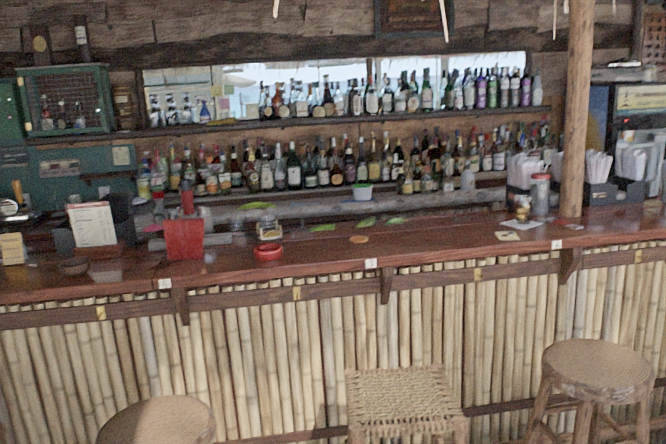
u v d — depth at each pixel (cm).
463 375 219.0
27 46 360.1
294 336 199.1
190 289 190.5
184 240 187.6
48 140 354.5
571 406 193.0
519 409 222.0
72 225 191.6
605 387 160.6
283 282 193.7
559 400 224.0
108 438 149.2
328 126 405.9
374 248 191.8
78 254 194.4
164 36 372.0
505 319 212.7
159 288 174.1
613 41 423.3
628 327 222.8
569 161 214.8
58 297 169.8
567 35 417.1
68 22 359.5
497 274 203.7
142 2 365.0
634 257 211.1
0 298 167.1
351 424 151.4
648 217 211.7
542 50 417.2
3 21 353.9
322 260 181.9
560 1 406.9
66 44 363.7
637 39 417.2
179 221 185.7
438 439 185.5
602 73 367.9
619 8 416.1
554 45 417.7
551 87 423.0
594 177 232.8
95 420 197.8
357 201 362.4
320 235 211.4
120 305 185.0
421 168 391.5
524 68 397.1
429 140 399.6
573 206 218.4
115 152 383.1
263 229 339.5
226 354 198.0
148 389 197.1
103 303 184.7
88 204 189.6
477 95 396.5
